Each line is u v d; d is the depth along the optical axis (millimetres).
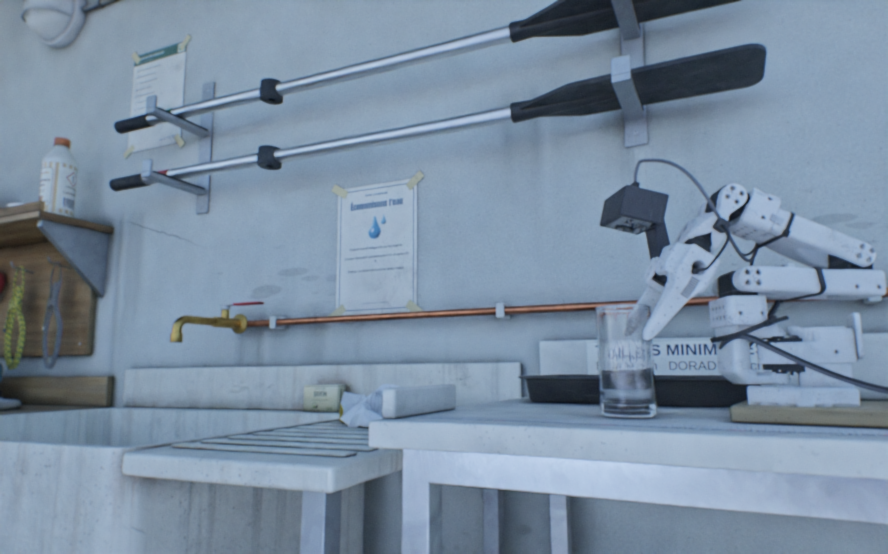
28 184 1875
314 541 602
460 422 529
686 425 500
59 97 1866
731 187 584
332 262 1346
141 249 1617
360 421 899
